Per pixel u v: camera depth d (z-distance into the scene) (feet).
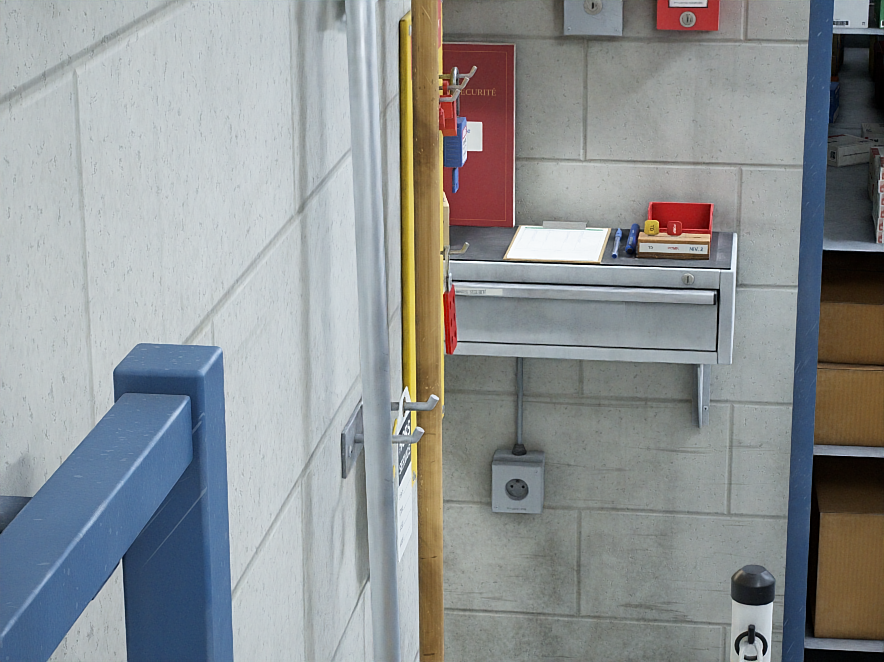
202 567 3.194
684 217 11.794
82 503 2.720
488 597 12.676
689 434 12.228
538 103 11.817
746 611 7.298
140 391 3.129
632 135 11.795
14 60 3.271
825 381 12.533
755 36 11.555
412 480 7.146
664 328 11.269
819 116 11.956
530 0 11.665
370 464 5.685
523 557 12.575
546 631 12.686
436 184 6.618
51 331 3.491
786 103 11.632
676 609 12.536
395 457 6.952
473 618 12.727
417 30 6.477
